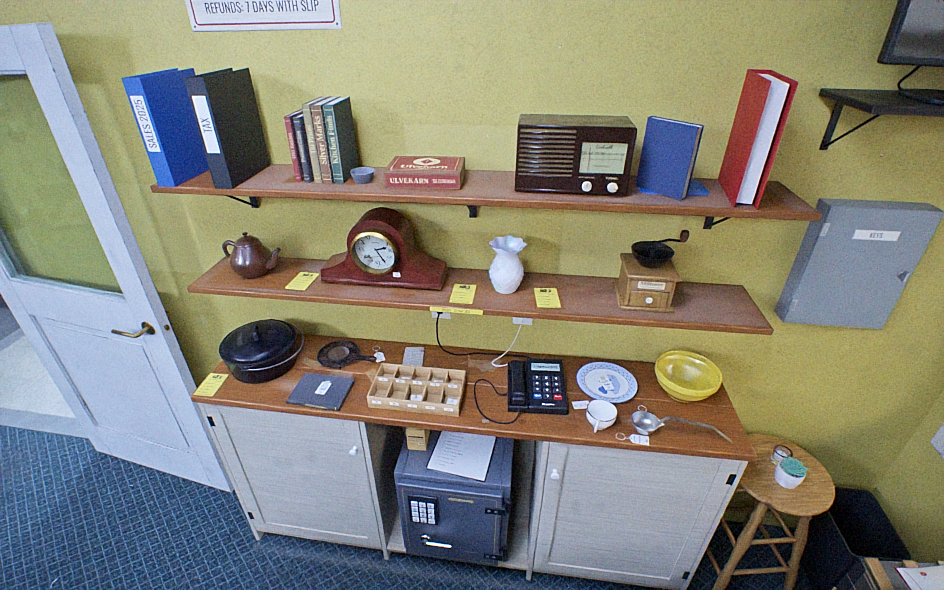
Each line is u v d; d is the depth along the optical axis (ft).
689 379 5.265
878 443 5.814
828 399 5.580
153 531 6.877
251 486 6.094
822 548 5.859
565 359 5.693
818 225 4.390
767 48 3.864
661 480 4.889
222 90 4.087
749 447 4.510
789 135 4.176
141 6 4.425
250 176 4.600
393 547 6.369
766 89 3.354
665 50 3.985
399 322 5.932
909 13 3.166
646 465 4.804
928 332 4.945
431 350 5.877
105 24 4.560
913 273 4.643
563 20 3.985
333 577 6.308
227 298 6.157
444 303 4.710
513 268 4.676
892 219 4.195
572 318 4.510
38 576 6.272
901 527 5.692
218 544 6.709
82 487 7.520
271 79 4.605
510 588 6.162
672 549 5.475
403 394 5.193
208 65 4.623
